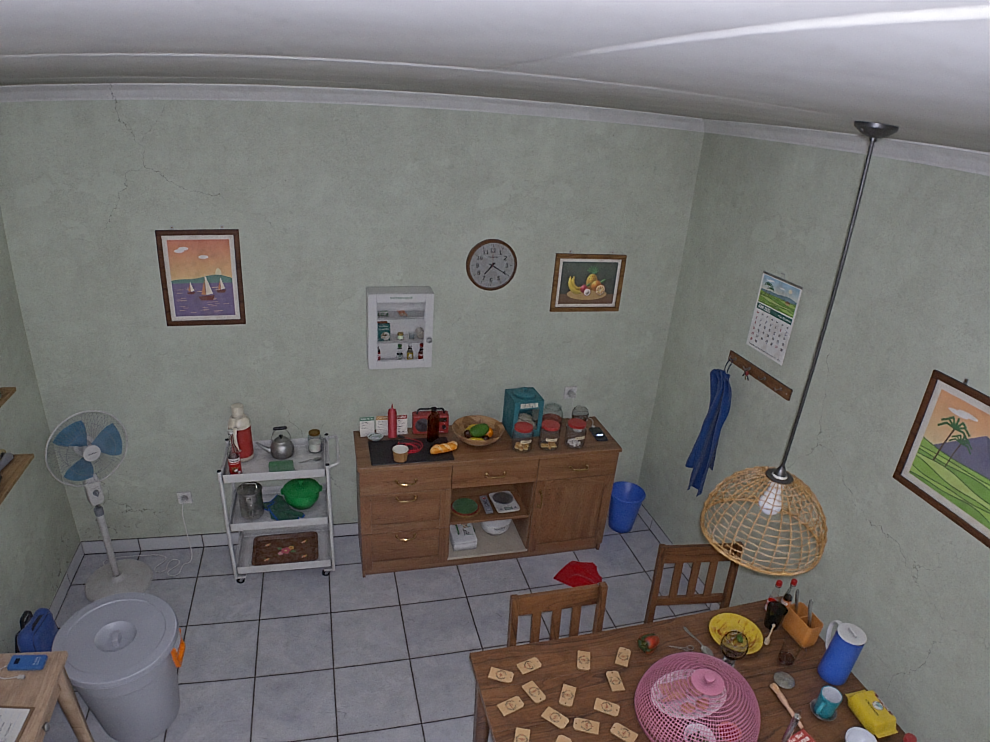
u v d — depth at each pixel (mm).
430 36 585
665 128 3406
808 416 2789
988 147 1465
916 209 2161
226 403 3441
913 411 2225
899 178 2224
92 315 3050
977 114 663
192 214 2982
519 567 3869
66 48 753
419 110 3052
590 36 498
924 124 1036
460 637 3307
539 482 3680
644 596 3688
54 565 3165
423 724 2790
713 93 1067
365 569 3632
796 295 2824
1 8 391
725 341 3397
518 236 3464
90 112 2666
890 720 1988
